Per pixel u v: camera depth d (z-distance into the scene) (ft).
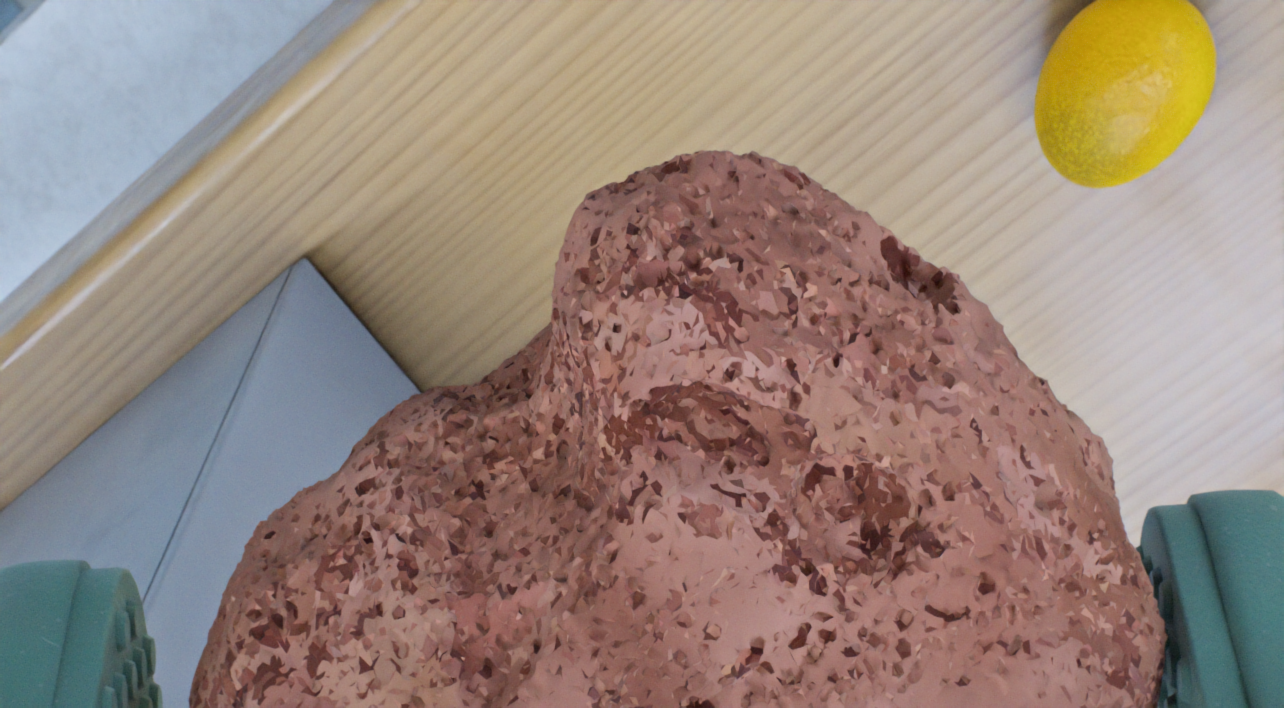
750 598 0.739
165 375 2.168
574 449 0.756
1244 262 1.967
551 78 2.007
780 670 0.751
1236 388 2.014
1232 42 1.893
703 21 1.963
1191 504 0.815
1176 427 2.038
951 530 0.739
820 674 0.748
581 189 2.044
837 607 0.743
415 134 2.050
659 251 0.734
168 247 2.137
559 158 2.035
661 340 0.725
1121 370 2.025
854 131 1.979
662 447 0.731
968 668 0.750
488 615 0.746
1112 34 1.829
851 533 0.747
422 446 0.782
